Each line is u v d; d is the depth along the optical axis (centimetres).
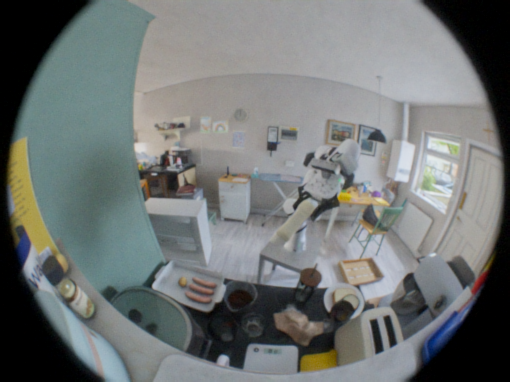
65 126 13.9
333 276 147.6
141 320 19.0
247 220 266.1
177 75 183.5
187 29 74.8
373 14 29.8
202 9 52.2
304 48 111.4
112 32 13.0
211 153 261.3
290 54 130.1
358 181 236.6
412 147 166.9
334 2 35.3
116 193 36.4
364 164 224.4
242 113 227.4
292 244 99.6
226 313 43.7
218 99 225.8
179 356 5.9
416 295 28.3
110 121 29.6
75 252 17.6
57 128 11.3
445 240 84.5
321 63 138.3
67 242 15.5
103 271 26.6
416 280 26.8
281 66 167.9
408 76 80.9
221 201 242.1
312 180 44.9
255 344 31.0
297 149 236.9
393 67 83.0
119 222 37.5
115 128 32.4
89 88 17.5
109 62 19.7
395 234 206.9
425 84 70.6
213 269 158.6
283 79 200.1
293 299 50.6
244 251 192.7
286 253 99.5
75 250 17.8
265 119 227.9
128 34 19.5
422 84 75.3
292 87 202.8
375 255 168.6
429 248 112.1
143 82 175.3
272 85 206.4
